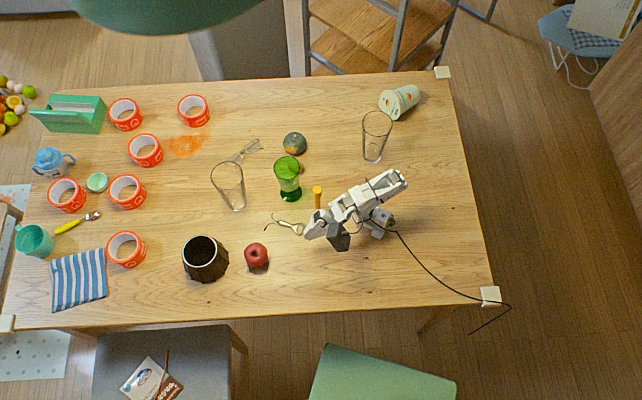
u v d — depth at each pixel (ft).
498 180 7.088
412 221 4.313
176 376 4.567
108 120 4.844
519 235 6.700
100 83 7.989
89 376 5.940
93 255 4.149
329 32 7.301
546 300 6.292
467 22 8.499
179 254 4.202
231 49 6.379
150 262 4.173
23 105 7.815
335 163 4.592
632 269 6.460
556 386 5.820
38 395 5.845
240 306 3.992
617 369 5.895
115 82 7.993
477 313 6.229
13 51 8.344
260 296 4.027
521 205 6.904
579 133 7.439
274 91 4.982
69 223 4.294
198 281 4.081
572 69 8.008
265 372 5.941
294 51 8.244
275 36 6.690
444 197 4.416
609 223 6.763
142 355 4.663
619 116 6.798
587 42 7.404
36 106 7.801
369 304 3.986
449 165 4.565
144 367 4.578
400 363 5.968
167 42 8.371
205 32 5.973
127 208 4.364
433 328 6.151
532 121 7.546
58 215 4.383
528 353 5.999
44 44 8.406
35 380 5.923
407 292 4.027
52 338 6.143
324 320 6.211
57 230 4.275
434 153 4.626
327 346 4.694
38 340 6.133
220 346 4.703
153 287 4.074
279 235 4.269
